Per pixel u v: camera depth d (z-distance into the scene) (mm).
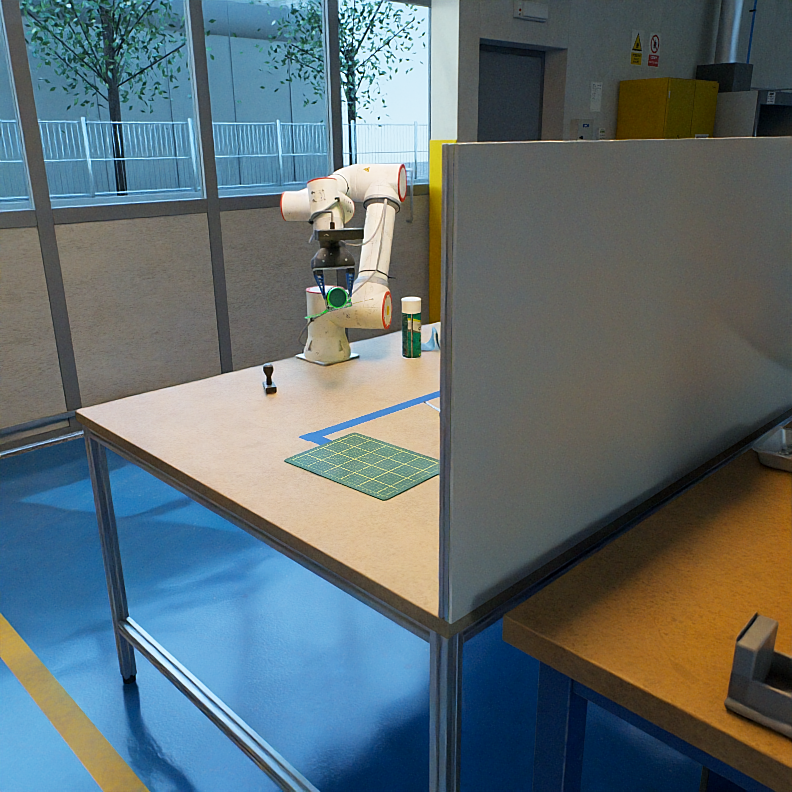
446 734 1163
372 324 2302
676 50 7011
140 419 1900
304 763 1930
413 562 1237
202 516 3214
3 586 2726
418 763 1924
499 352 1013
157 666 1996
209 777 1892
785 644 934
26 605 2611
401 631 2441
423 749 1968
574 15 5855
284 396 2058
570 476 1219
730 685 824
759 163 1452
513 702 2128
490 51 5591
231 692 2182
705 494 1328
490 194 929
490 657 2313
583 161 1050
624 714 935
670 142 1203
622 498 1366
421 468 1586
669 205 1246
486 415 1024
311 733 2027
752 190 1458
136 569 2821
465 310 945
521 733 2017
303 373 2261
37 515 3245
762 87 8451
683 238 1306
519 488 1122
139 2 19280
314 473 1573
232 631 2454
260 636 2427
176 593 2666
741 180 1414
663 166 1204
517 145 944
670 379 1394
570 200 1049
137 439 1771
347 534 1328
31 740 2020
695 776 1876
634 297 1234
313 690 2185
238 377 2231
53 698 2170
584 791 1836
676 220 1274
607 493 1321
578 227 1077
